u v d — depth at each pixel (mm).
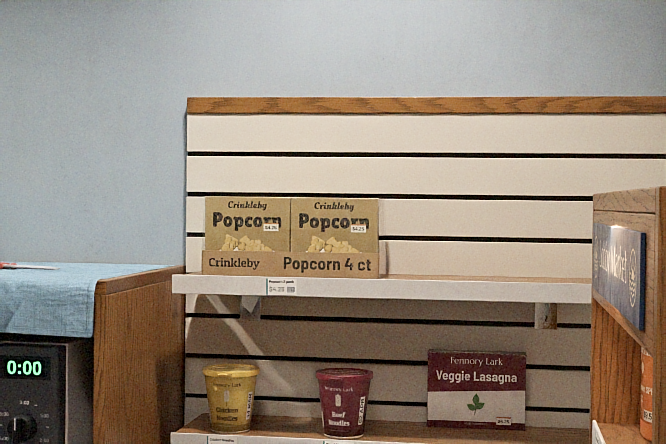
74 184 2127
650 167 1949
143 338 1850
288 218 1880
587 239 1976
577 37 1983
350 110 2022
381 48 2035
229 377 1869
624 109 1950
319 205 1873
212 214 1898
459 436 1891
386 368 2024
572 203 1970
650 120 1948
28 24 2136
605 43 1976
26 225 2143
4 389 1698
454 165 2000
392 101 2011
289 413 2052
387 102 2012
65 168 2129
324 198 1872
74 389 1749
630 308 895
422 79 2025
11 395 1697
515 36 1999
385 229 2020
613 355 1316
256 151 2054
